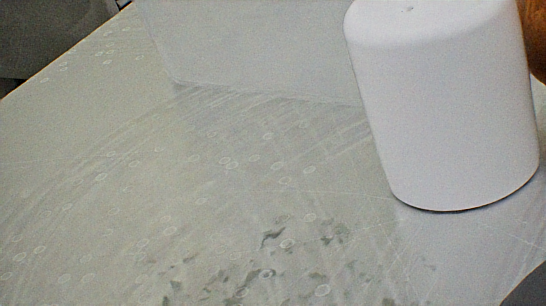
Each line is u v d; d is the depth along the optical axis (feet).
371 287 1.001
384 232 1.074
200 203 1.238
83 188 1.363
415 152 1.033
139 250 1.187
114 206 1.295
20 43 7.757
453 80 0.971
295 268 1.065
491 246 1.002
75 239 1.253
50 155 1.482
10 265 1.245
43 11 7.336
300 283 1.040
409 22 0.975
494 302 0.932
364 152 1.227
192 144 1.380
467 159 1.023
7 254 1.270
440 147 1.017
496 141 1.020
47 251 1.248
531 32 1.089
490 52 0.971
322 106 1.364
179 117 1.466
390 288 0.991
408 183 1.071
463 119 0.996
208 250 1.144
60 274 1.193
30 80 1.765
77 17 7.154
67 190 1.371
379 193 1.141
